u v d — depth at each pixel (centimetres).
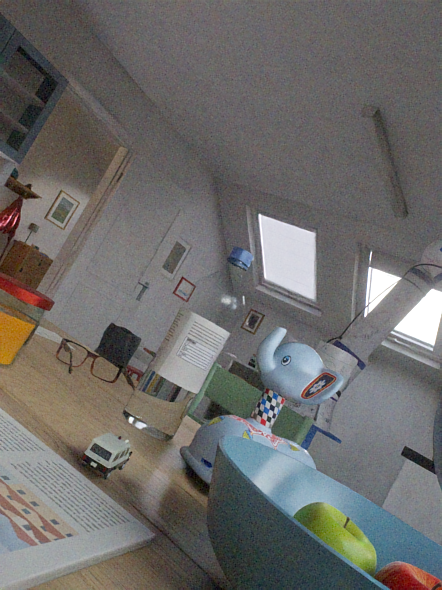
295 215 481.0
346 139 319.9
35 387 58.5
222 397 142.6
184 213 479.5
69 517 31.2
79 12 349.6
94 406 64.4
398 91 251.9
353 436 511.7
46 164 618.5
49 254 669.5
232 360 556.7
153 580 31.1
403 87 247.2
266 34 264.2
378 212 397.8
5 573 23.1
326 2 222.0
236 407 139.4
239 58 298.0
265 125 359.4
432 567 45.1
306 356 58.6
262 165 430.5
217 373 145.8
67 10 345.6
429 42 213.1
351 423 516.7
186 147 478.8
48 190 633.5
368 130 285.9
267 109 336.7
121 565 30.7
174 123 447.6
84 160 657.1
